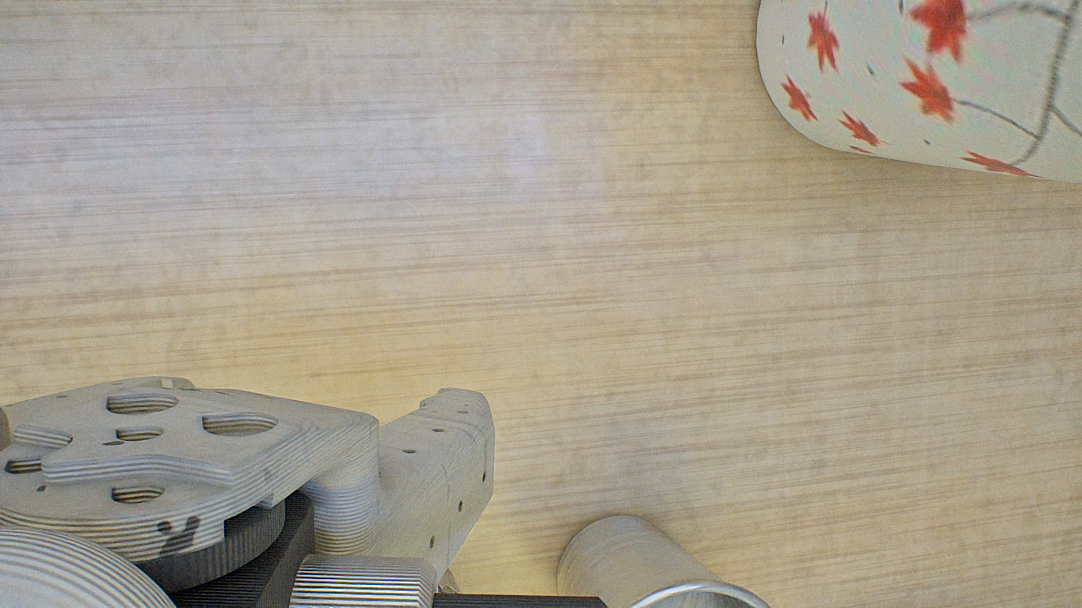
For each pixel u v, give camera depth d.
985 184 0.219
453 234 0.191
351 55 0.181
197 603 0.051
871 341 0.219
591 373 0.204
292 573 0.061
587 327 0.202
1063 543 0.244
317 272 0.186
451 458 0.097
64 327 0.177
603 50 0.192
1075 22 0.096
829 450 0.221
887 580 0.232
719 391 0.212
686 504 0.215
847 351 0.218
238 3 0.174
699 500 0.215
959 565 0.237
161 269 0.179
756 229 0.207
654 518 0.214
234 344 0.185
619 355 0.204
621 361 0.205
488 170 0.191
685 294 0.206
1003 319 0.227
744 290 0.209
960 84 0.124
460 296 0.194
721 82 0.199
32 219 0.172
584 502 0.209
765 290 0.210
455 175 0.189
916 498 0.230
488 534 0.205
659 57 0.195
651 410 0.209
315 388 0.190
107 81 0.171
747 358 0.212
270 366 0.187
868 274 0.216
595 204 0.197
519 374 0.200
